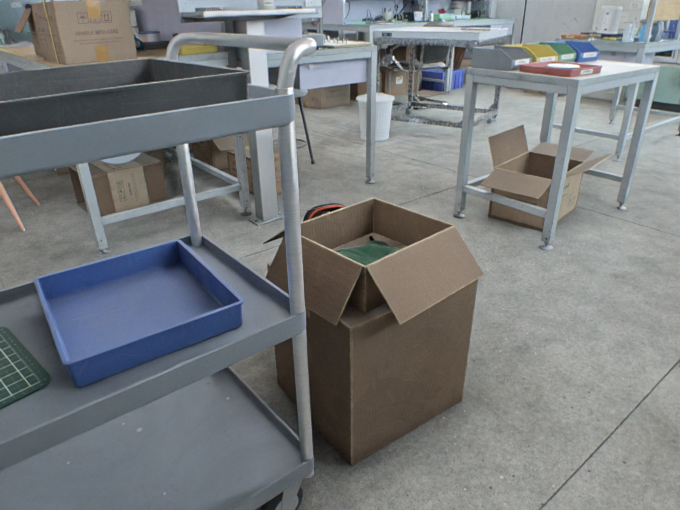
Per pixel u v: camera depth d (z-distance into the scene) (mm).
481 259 2124
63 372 735
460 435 1263
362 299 1039
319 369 1177
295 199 741
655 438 1235
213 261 1050
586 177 3091
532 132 4172
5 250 2280
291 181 726
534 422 1296
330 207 1833
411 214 1264
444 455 1207
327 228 1267
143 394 689
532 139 3959
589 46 2483
